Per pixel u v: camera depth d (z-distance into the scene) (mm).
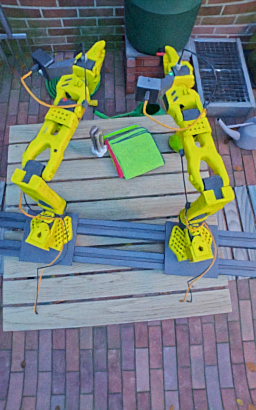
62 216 591
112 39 1658
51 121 461
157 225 664
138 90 442
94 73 475
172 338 1264
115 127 787
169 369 1224
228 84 1664
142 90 441
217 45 1634
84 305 649
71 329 1272
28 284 661
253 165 1521
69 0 1398
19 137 775
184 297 612
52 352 1244
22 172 428
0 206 936
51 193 482
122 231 659
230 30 1603
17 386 1199
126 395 1192
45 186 450
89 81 487
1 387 1197
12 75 1644
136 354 1243
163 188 735
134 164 728
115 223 665
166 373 1219
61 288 659
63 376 1211
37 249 640
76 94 471
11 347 1248
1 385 1199
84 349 1251
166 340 1261
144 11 1078
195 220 558
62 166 751
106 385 1203
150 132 784
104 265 675
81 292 657
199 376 1216
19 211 713
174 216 727
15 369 1217
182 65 476
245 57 1731
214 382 1208
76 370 1221
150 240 687
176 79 462
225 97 1517
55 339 1258
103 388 1199
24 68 1694
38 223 599
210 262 634
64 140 453
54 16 1482
